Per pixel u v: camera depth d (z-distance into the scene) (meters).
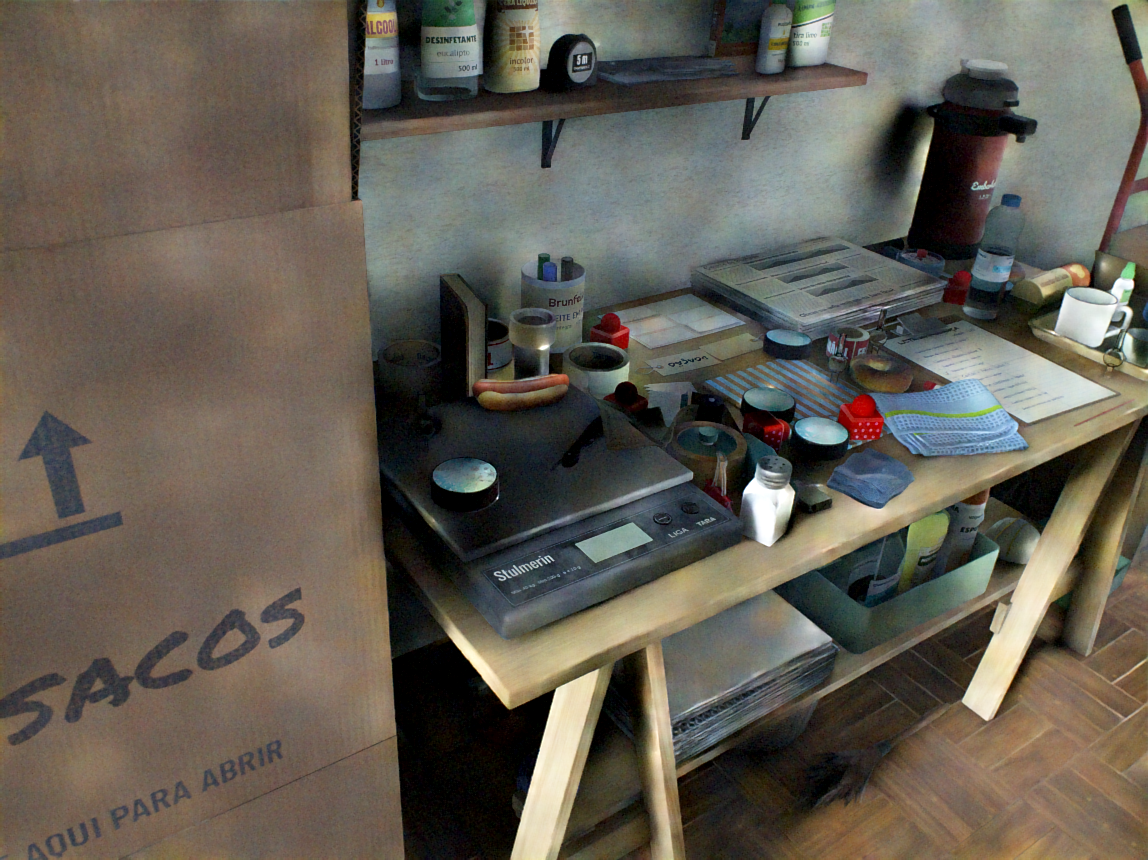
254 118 0.656
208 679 0.852
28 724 0.771
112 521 0.735
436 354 1.441
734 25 1.626
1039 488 2.501
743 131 1.765
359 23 0.684
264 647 0.872
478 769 1.440
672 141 1.692
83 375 0.675
